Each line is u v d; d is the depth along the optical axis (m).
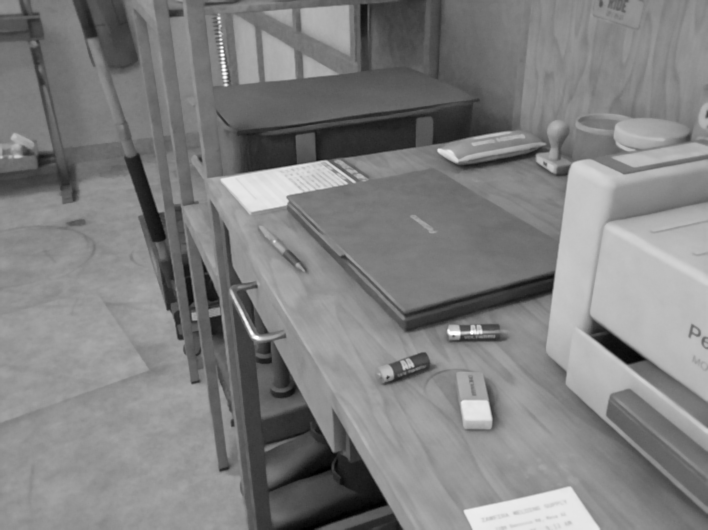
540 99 1.170
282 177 1.051
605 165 0.539
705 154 0.554
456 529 0.471
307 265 0.810
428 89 1.313
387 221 0.852
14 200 3.465
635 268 0.503
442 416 0.572
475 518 0.477
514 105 1.269
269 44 3.188
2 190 3.586
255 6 1.378
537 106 1.181
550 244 0.789
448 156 1.083
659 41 0.917
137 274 2.763
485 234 0.815
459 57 1.465
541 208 0.945
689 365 0.473
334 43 2.419
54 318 2.483
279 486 1.674
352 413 0.577
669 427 0.473
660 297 0.486
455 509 0.486
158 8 1.290
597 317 0.553
